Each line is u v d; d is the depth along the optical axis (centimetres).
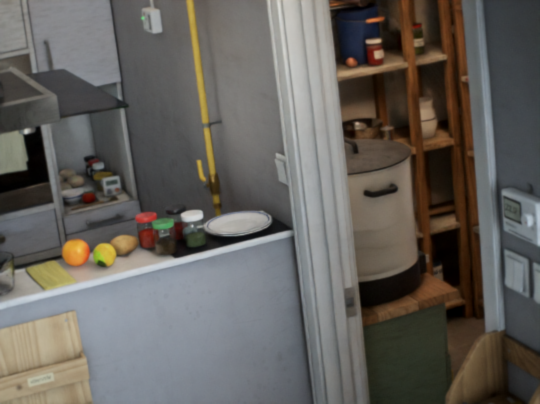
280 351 348.3
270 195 351.0
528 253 228.4
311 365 345.8
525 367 235.9
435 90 576.7
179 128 419.2
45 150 468.0
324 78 320.4
